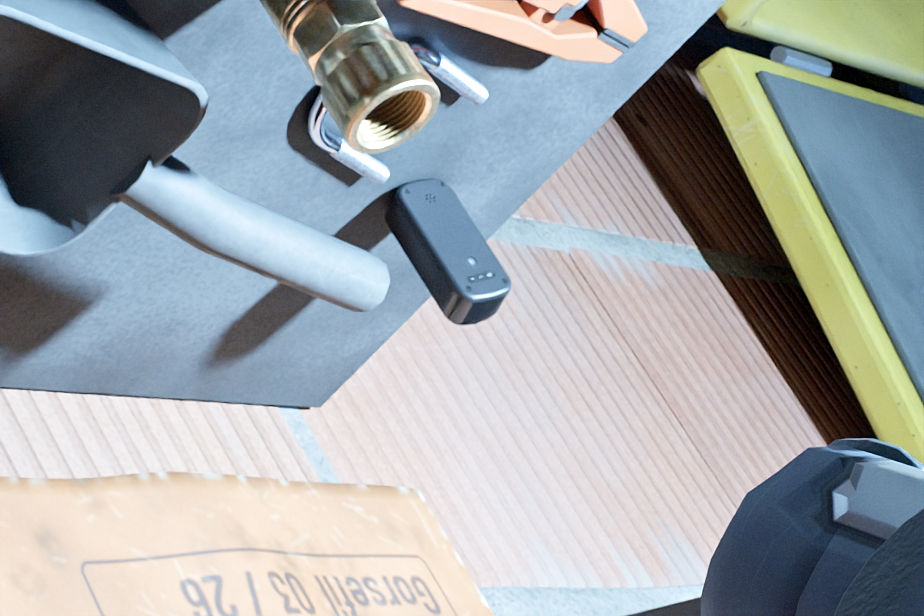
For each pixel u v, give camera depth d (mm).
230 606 843
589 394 1373
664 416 1419
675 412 1434
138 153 843
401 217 1032
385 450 1186
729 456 1440
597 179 1585
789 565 124
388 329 1134
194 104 831
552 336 1390
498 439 1269
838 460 130
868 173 1637
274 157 974
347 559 918
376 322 1123
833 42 1686
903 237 1622
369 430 1188
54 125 858
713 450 1431
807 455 132
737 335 1569
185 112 835
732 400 1496
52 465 1000
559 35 970
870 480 126
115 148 847
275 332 1084
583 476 1304
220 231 864
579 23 981
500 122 1039
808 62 1668
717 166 1748
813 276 1543
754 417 1502
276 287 1054
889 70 1753
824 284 1538
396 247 1078
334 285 918
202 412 1099
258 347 1086
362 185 1024
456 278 1014
